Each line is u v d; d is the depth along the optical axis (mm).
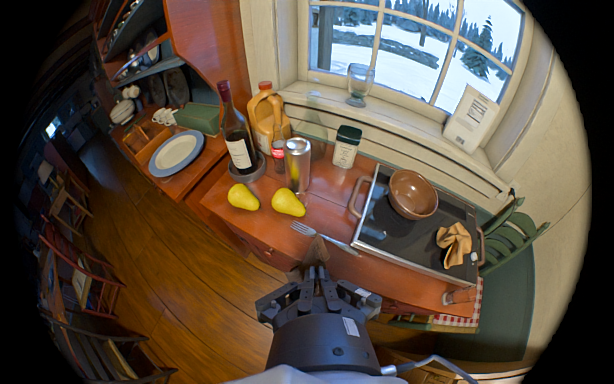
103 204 1395
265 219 464
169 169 489
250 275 1099
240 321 900
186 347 714
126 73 558
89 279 490
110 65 538
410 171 424
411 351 701
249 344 805
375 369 53
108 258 995
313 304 141
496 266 482
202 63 367
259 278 1089
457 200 440
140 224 1280
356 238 388
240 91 567
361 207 485
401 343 758
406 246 365
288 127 569
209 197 507
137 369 413
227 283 1053
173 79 707
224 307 948
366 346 71
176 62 312
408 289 339
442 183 516
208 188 612
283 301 158
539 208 229
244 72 533
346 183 538
